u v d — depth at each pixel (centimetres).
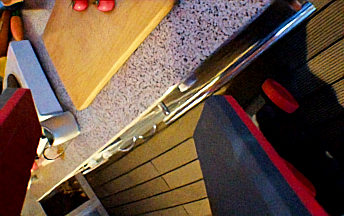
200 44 27.1
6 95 5.0
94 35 36.6
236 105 5.9
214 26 25.4
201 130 6.5
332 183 75.9
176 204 161.4
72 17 39.7
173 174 155.5
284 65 93.7
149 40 32.1
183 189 152.7
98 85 39.0
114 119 41.7
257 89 105.1
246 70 106.6
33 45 59.2
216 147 5.4
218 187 5.0
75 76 43.2
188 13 27.1
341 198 74.4
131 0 29.8
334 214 68.2
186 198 152.9
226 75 42.8
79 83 42.8
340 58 78.0
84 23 37.7
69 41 42.0
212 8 25.0
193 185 146.0
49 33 46.9
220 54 47.9
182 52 29.1
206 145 6.0
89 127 48.3
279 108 86.5
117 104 40.0
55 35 45.2
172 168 155.0
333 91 82.0
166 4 26.5
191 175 144.9
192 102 49.5
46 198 252.1
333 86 81.6
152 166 167.9
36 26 55.5
